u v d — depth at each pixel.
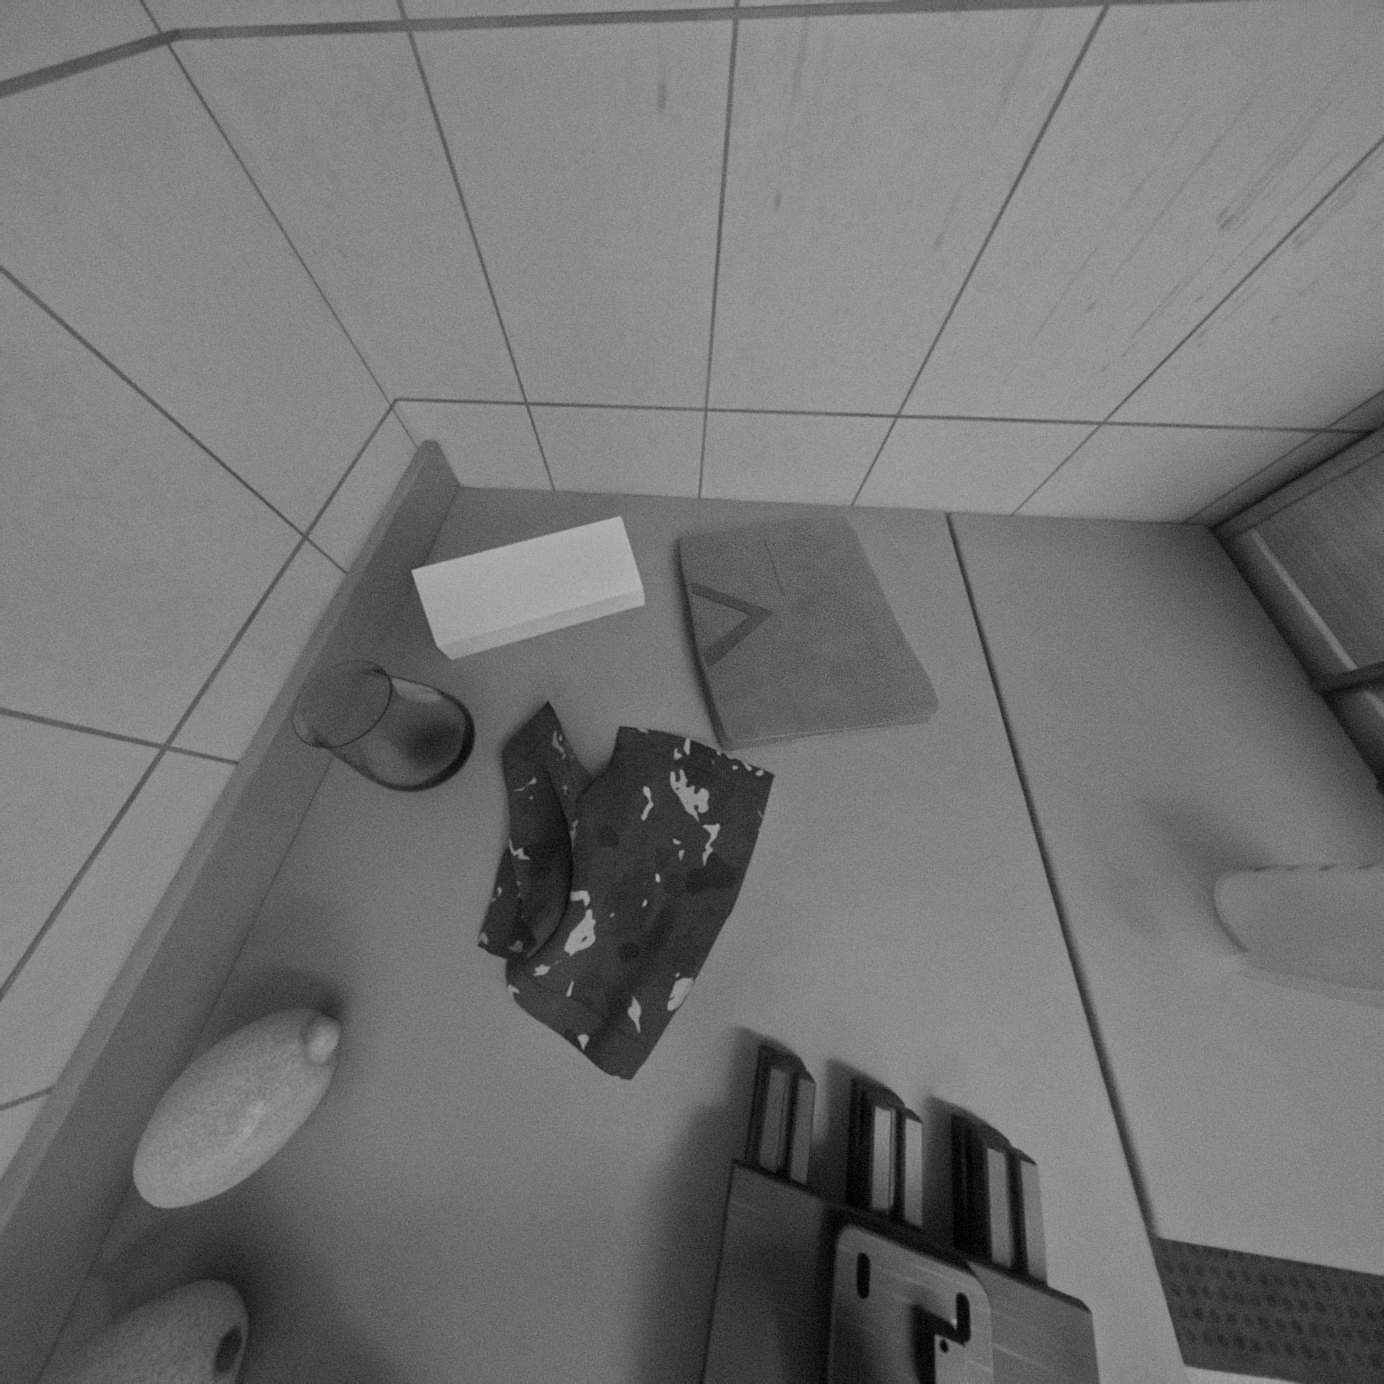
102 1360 0.178
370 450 0.389
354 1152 0.243
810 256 0.287
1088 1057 0.252
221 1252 0.227
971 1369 0.174
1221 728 0.341
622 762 0.329
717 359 0.352
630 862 0.286
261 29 0.227
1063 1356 0.181
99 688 0.223
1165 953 0.274
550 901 0.254
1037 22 0.202
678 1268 0.219
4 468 0.187
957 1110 0.243
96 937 0.230
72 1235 0.216
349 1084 0.257
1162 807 0.315
